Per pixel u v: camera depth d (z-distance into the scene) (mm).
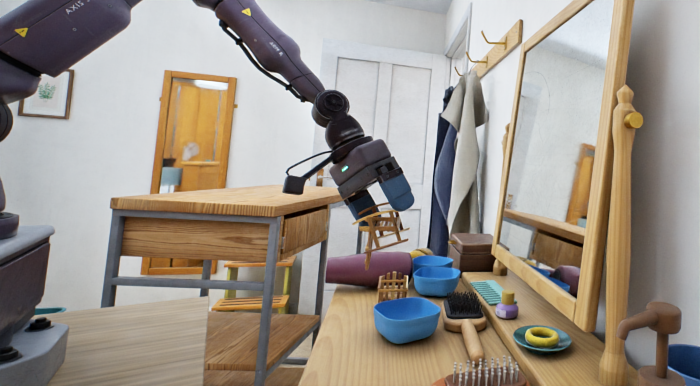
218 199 1337
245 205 1247
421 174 2939
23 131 2434
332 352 587
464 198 1637
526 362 552
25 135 2436
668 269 563
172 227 1261
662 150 595
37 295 532
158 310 718
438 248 1782
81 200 2502
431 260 1061
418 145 2942
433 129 2966
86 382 487
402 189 581
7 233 469
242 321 1574
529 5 1242
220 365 1249
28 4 474
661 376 285
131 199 1222
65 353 533
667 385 276
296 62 591
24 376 446
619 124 521
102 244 2524
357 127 604
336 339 631
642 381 284
